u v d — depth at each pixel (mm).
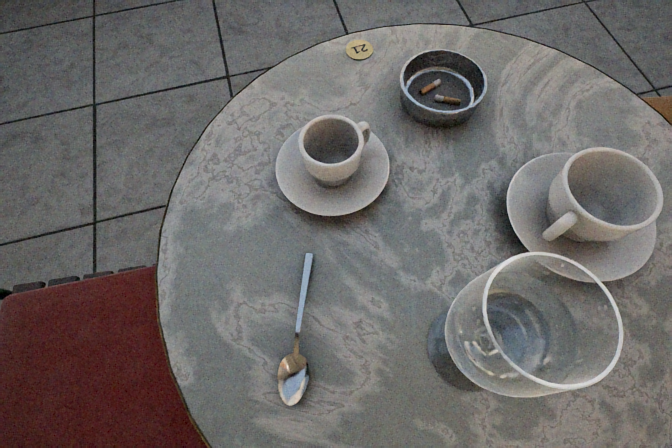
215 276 370
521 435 310
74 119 1385
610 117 440
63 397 548
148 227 1201
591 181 371
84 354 572
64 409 541
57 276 1141
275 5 1621
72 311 599
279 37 1541
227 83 1445
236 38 1542
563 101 451
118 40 1550
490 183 407
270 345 343
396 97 458
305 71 478
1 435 529
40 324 591
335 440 311
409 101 422
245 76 1457
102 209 1231
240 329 349
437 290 361
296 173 403
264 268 373
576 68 472
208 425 317
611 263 352
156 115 1387
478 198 400
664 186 402
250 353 340
